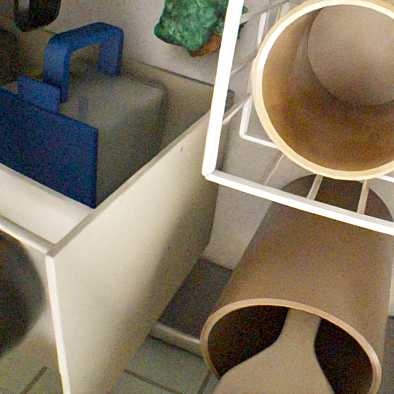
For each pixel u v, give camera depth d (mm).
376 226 210
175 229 269
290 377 230
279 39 205
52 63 248
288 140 211
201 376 282
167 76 327
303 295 212
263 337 279
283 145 207
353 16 274
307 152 214
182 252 293
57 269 144
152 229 232
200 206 310
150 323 257
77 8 329
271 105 212
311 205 211
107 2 324
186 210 282
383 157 212
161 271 260
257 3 311
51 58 247
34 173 253
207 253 371
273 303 207
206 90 325
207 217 335
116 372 214
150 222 227
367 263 258
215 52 323
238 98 330
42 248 144
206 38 306
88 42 267
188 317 308
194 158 273
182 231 283
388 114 263
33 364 241
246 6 312
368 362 246
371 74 281
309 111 248
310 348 246
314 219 276
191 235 305
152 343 295
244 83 327
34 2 242
